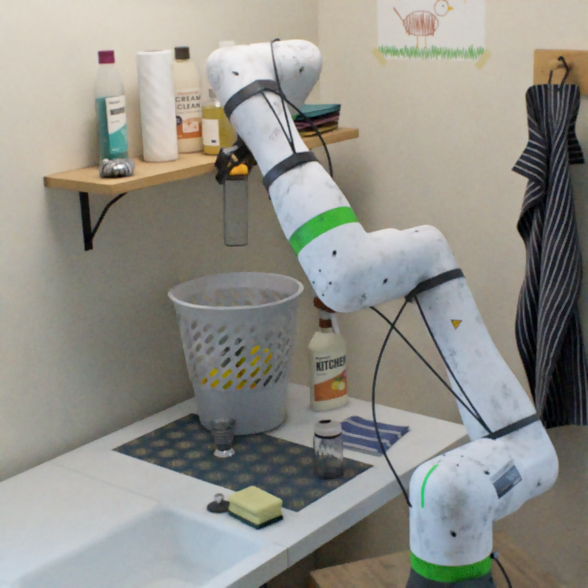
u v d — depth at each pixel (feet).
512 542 6.983
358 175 9.680
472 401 6.565
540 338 8.499
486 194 8.949
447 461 6.165
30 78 7.378
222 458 7.756
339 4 9.381
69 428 8.078
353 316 10.085
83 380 8.114
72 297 7.922
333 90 9.629
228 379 7.938
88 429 8.220
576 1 8.114
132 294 8.362
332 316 8.307
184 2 8.337
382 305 9.854
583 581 9.252
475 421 6.558
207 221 8.869
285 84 6.937
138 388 8.552
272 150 6.595
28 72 7.359
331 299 6.374
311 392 8.492
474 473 6.125
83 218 7.882
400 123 9.289
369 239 6.475
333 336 8.419
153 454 7.864
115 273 8.201
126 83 8.018
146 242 8.395
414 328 9.700
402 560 6.827
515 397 6.538
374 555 9.285
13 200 7.415
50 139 7.575
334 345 8.417
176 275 8.690
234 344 7.826
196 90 8.173
